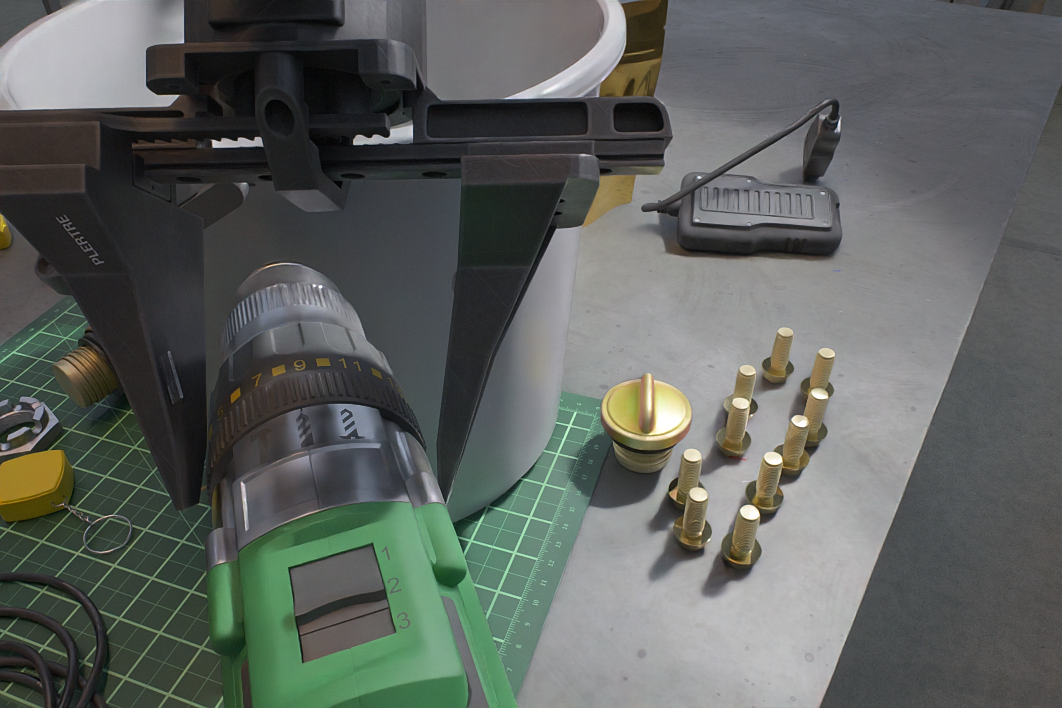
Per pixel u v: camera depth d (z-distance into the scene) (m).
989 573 1.394
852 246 0.657
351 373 0.209
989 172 0.744
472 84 0.494
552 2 0.426
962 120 0.832
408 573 0.155
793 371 0.528
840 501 0.455
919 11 1.103
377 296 0.317
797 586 0.413
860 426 0.500
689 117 0.862
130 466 0.492
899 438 0.490
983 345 1.864
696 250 0.660
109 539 0.449
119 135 0.180
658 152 0.190
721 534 0.440
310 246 0.295
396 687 0.135
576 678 0.380
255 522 0.168
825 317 0.585
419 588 0.153
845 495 0.458
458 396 0.185
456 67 0.493
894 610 1.346
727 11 1.132
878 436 0.492
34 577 0.426
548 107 0.194
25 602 0.419
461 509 0.437
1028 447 1.616
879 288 0.610
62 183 0.166
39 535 0.453
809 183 0.740
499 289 0.180
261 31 0.168
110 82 0.418
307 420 0.191
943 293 0.603
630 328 0.584
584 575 0.423
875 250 0.651
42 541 0.450
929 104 0.866
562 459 0.483
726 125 0.843
